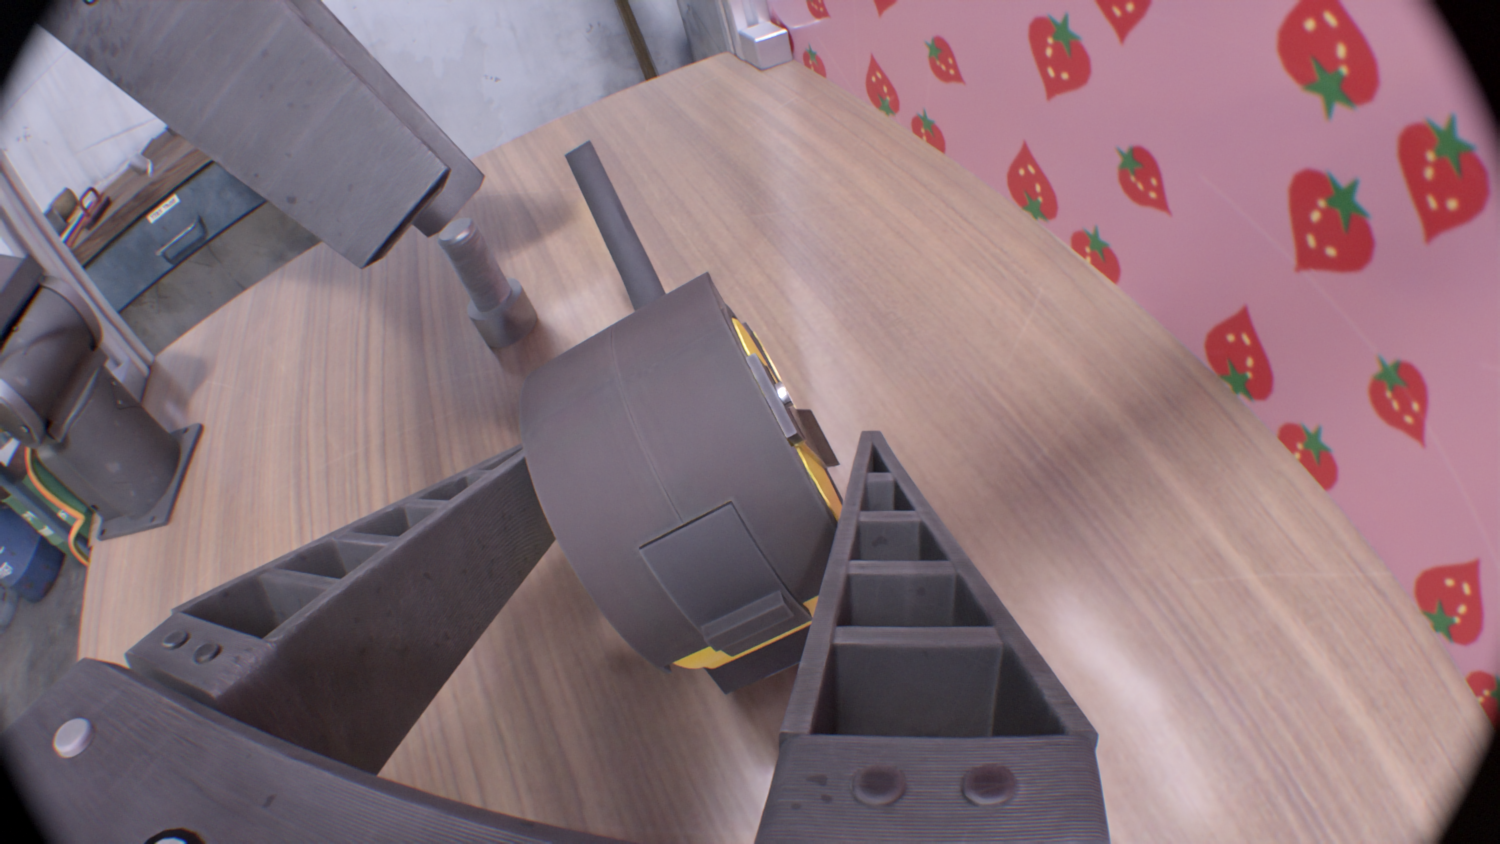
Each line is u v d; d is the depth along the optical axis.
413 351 0.363
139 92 0.069
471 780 0.214
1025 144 0.303
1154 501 0.226
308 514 0.306
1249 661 0.182
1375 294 0.155
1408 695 0.152
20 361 0.234
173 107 0.073
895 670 0.072
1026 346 0.280
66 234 1.004
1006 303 0.297
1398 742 0.144
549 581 0.259
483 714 0.229
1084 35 0.226
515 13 1.615
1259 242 0.198
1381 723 0.151
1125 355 0.267
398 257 0.431
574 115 0.501
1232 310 0.226
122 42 0.063
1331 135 0.146
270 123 0.083
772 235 0.356
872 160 0.382
